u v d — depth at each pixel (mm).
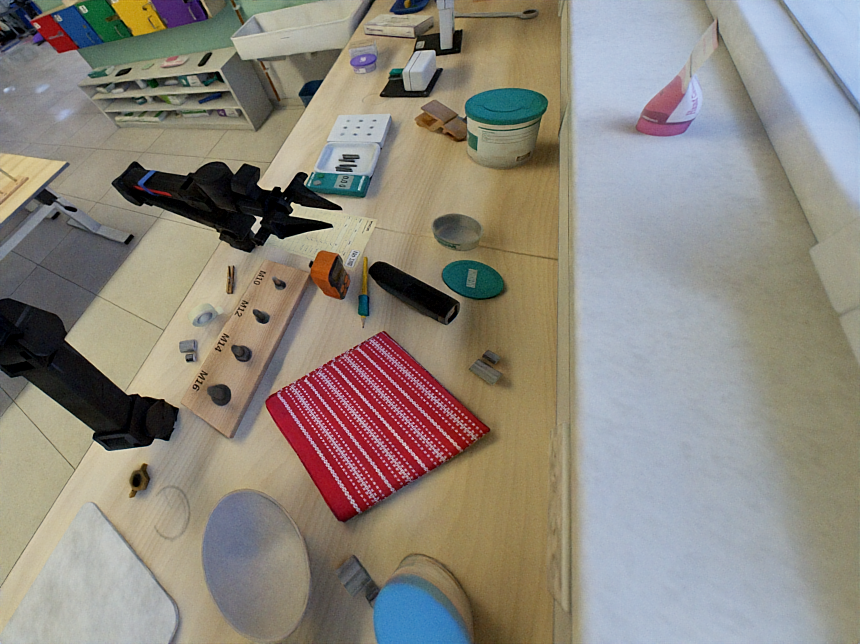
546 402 456
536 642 340
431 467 446
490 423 461
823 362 249
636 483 242
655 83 462
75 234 2352
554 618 297
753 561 207
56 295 1986
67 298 1934
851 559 197
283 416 540
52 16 2511
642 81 472
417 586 288
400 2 1432
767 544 209
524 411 457
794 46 381
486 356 502
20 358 425
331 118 1069
